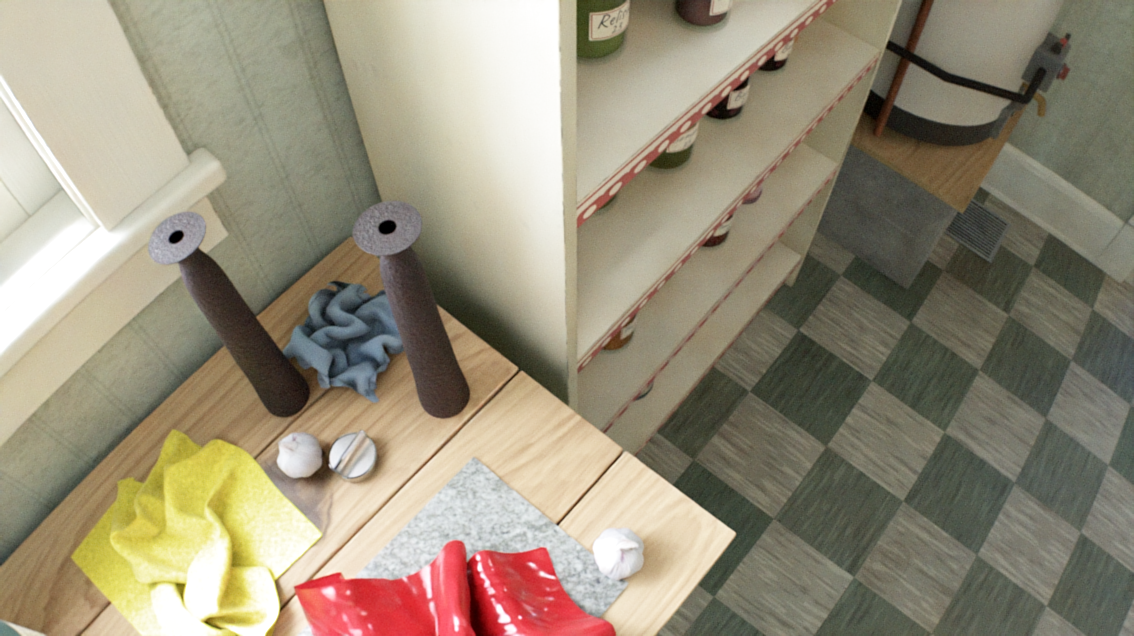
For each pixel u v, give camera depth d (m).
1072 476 1.700
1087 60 1.662
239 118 0.720
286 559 0.734
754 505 1.676
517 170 0.673
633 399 1.303
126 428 0.826
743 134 1.154
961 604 1.548
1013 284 1.999
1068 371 1.855
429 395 0.779
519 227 0.750
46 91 0.499
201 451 0.768
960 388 1.828
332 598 0.648
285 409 0.801
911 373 1.850
